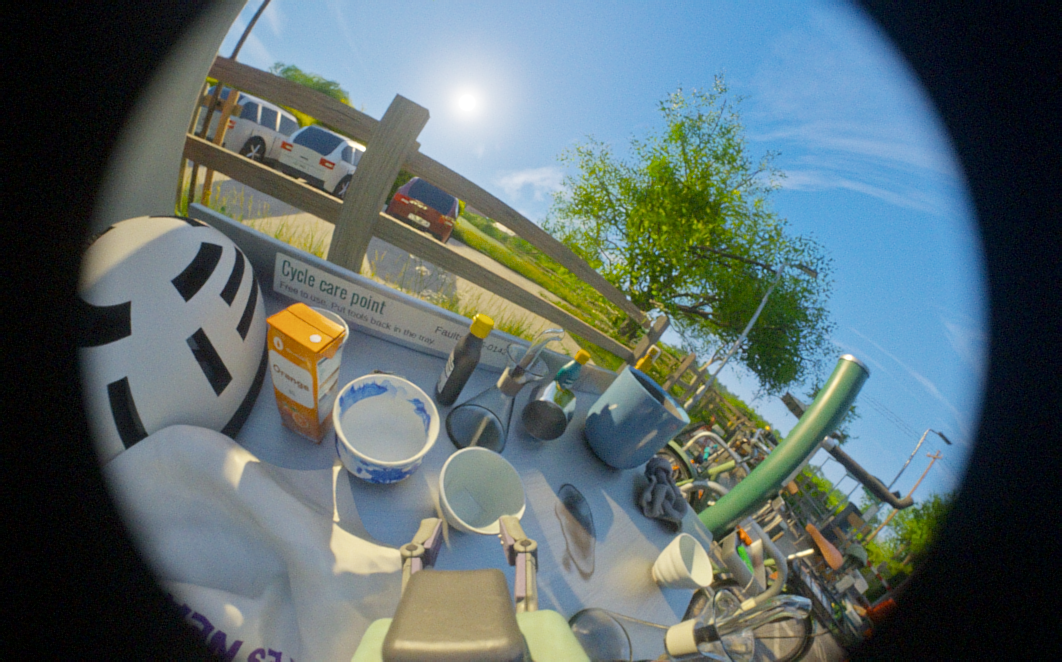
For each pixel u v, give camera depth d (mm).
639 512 253
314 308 165
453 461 148
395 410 187
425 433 173
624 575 144
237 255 89
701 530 252
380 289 248
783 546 1169
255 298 106
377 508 112
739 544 289
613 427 312
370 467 108
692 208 5748
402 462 115
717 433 4976
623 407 311
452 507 145
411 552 56
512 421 313
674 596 119
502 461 174
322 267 198
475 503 161
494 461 174
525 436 299
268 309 161
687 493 727
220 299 60
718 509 360
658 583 136
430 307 293
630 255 4146
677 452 932
